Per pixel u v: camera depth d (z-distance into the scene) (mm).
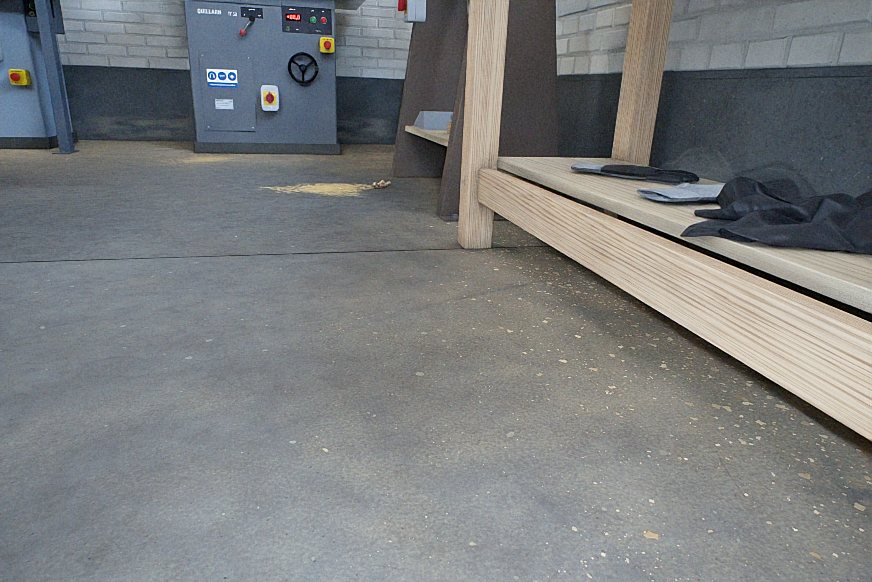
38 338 824
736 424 676
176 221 1546
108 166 2471
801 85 1048
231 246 1330
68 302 960
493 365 799
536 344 872
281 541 475
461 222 1399
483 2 1204
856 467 603
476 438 628
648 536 496
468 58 1287
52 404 659
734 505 539
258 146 3119
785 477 582
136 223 1507
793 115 1068
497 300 1051
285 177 2360
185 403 673
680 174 1045
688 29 1338
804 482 576
